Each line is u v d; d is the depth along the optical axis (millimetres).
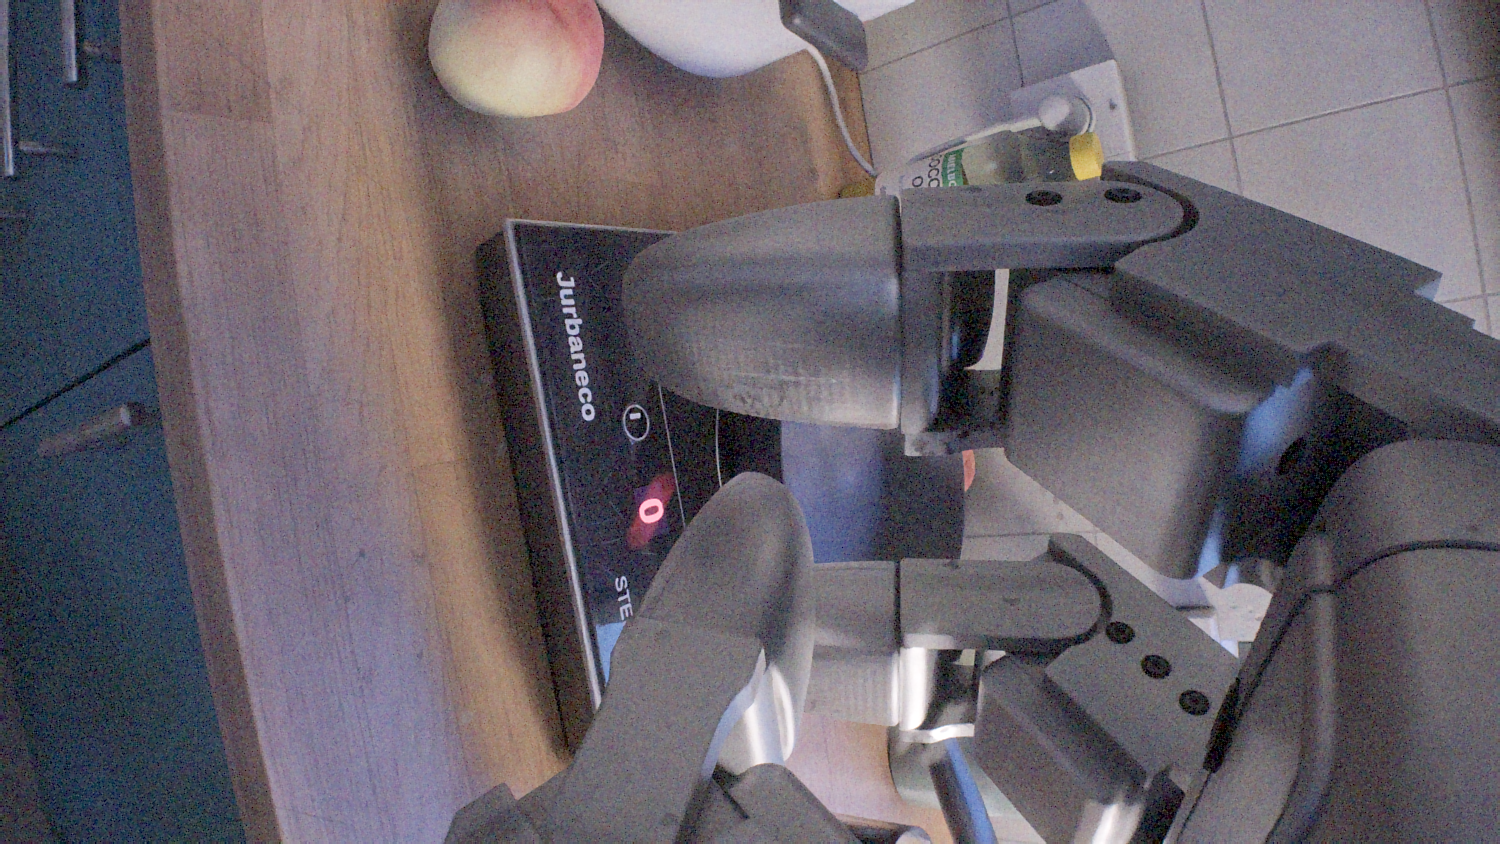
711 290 88
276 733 319
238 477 320
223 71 329
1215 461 64
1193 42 628
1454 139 535
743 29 486
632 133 530
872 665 117
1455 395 53
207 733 453
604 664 384
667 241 95
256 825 327
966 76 737
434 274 403
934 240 80
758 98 654
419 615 376
